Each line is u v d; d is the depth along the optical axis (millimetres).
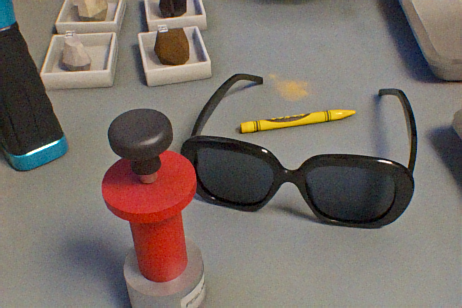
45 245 363
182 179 270
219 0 611
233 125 448
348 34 548
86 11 555
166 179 271
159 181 270
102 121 457
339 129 440
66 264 351
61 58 523
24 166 410
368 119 448
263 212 377
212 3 606
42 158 414
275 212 377
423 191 388
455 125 400
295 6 595
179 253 295
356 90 479
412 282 333
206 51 504
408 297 326
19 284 341
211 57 526
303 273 339
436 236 358
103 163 419
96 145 435
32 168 414
